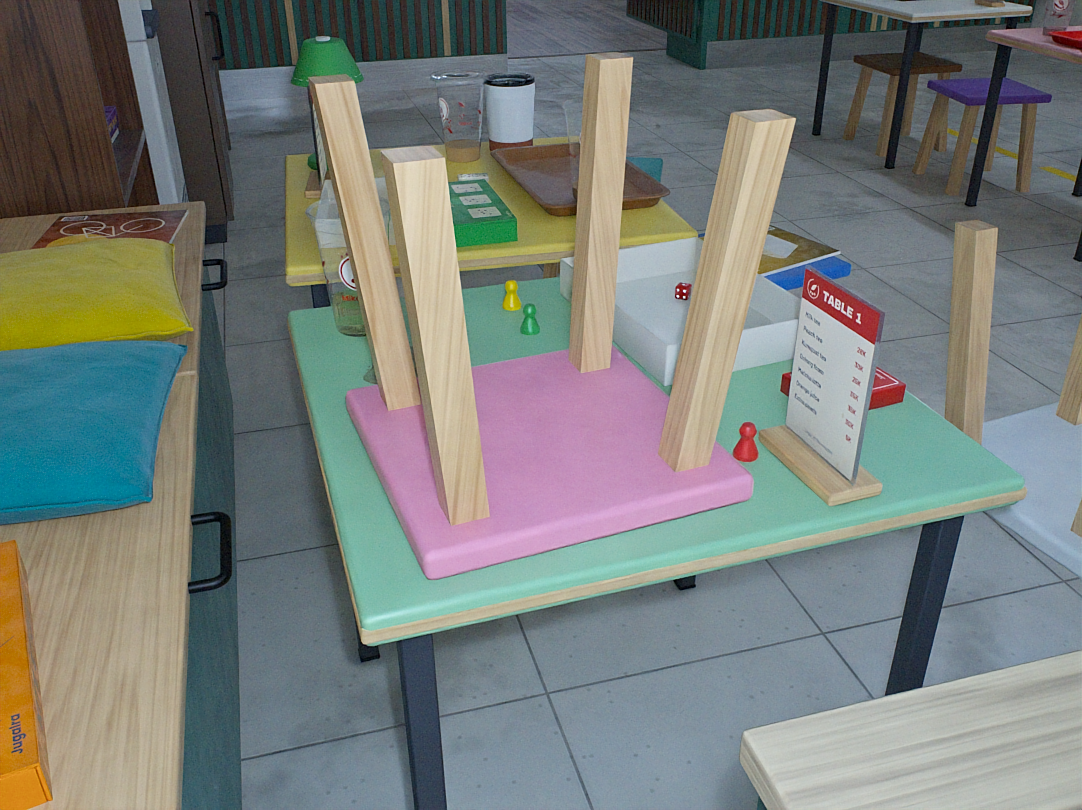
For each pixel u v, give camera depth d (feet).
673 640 4.488
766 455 2.775
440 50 14.828
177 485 3.082
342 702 4.177
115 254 4.164
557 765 3.880
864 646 4.444
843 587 4.799
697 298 2.353
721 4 15.647
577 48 17.927
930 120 10.561
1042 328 7.356
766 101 14.036
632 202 4.641
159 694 2.316
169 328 3.796
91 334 3.717
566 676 4.297
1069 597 4.722
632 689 4.228
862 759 1.356
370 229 2.625
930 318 7.529
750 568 4.932
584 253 2.917
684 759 3.900
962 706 1.438
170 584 2.664
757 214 2.193
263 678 4.302
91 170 5.510
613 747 3.955
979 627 4.545
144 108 7.249
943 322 7.464
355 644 4.482
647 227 4.458
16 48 5.133
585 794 3.760
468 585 2.294
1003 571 4.895
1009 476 2.672
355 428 2.924
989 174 10.821
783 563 4.964
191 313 4.234
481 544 2.303
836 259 5.905
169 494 3.039
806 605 4.687
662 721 4.071
